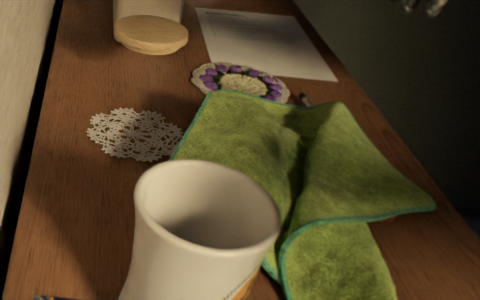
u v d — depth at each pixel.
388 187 0.542
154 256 0.344
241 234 0.384
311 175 0.525
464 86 1.654
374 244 0.474
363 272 0.443
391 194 0.532
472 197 1.843
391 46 1.610
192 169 0.390
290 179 0.538
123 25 0.659
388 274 0.442
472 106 1.683
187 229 0.411
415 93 1.676
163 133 0.639
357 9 1.565
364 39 1.606
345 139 0.588
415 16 1.563
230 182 0.385
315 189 0.501
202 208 0.401
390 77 1.657
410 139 1.754
